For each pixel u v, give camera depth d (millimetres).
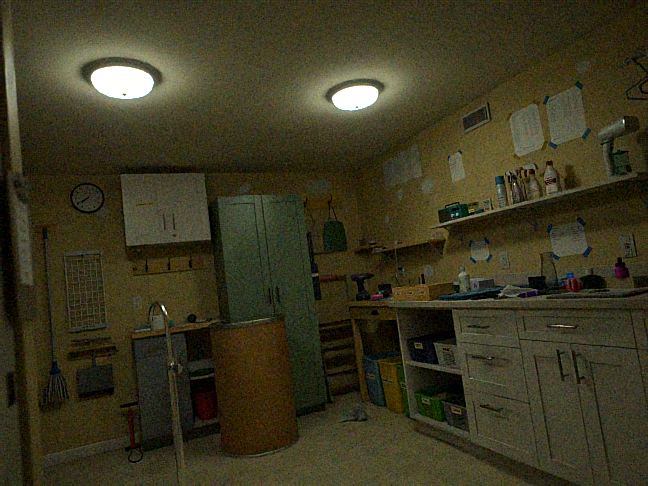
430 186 3606
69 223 3600
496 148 2961
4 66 1017
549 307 1966
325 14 1882
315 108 2889
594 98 2342
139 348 3389
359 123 3278
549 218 2642
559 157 2552
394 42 2184
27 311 989
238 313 3637
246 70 2276
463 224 3299
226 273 3631
